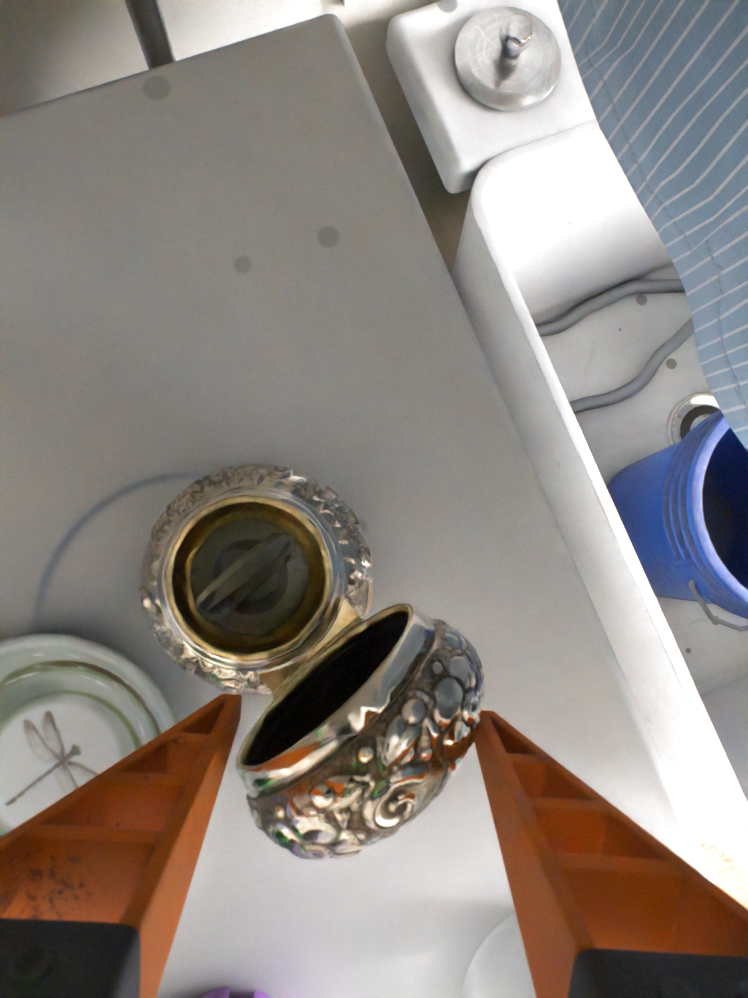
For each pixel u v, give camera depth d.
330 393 0.267
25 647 0.226
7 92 0.382
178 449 0.260
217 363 0.264
